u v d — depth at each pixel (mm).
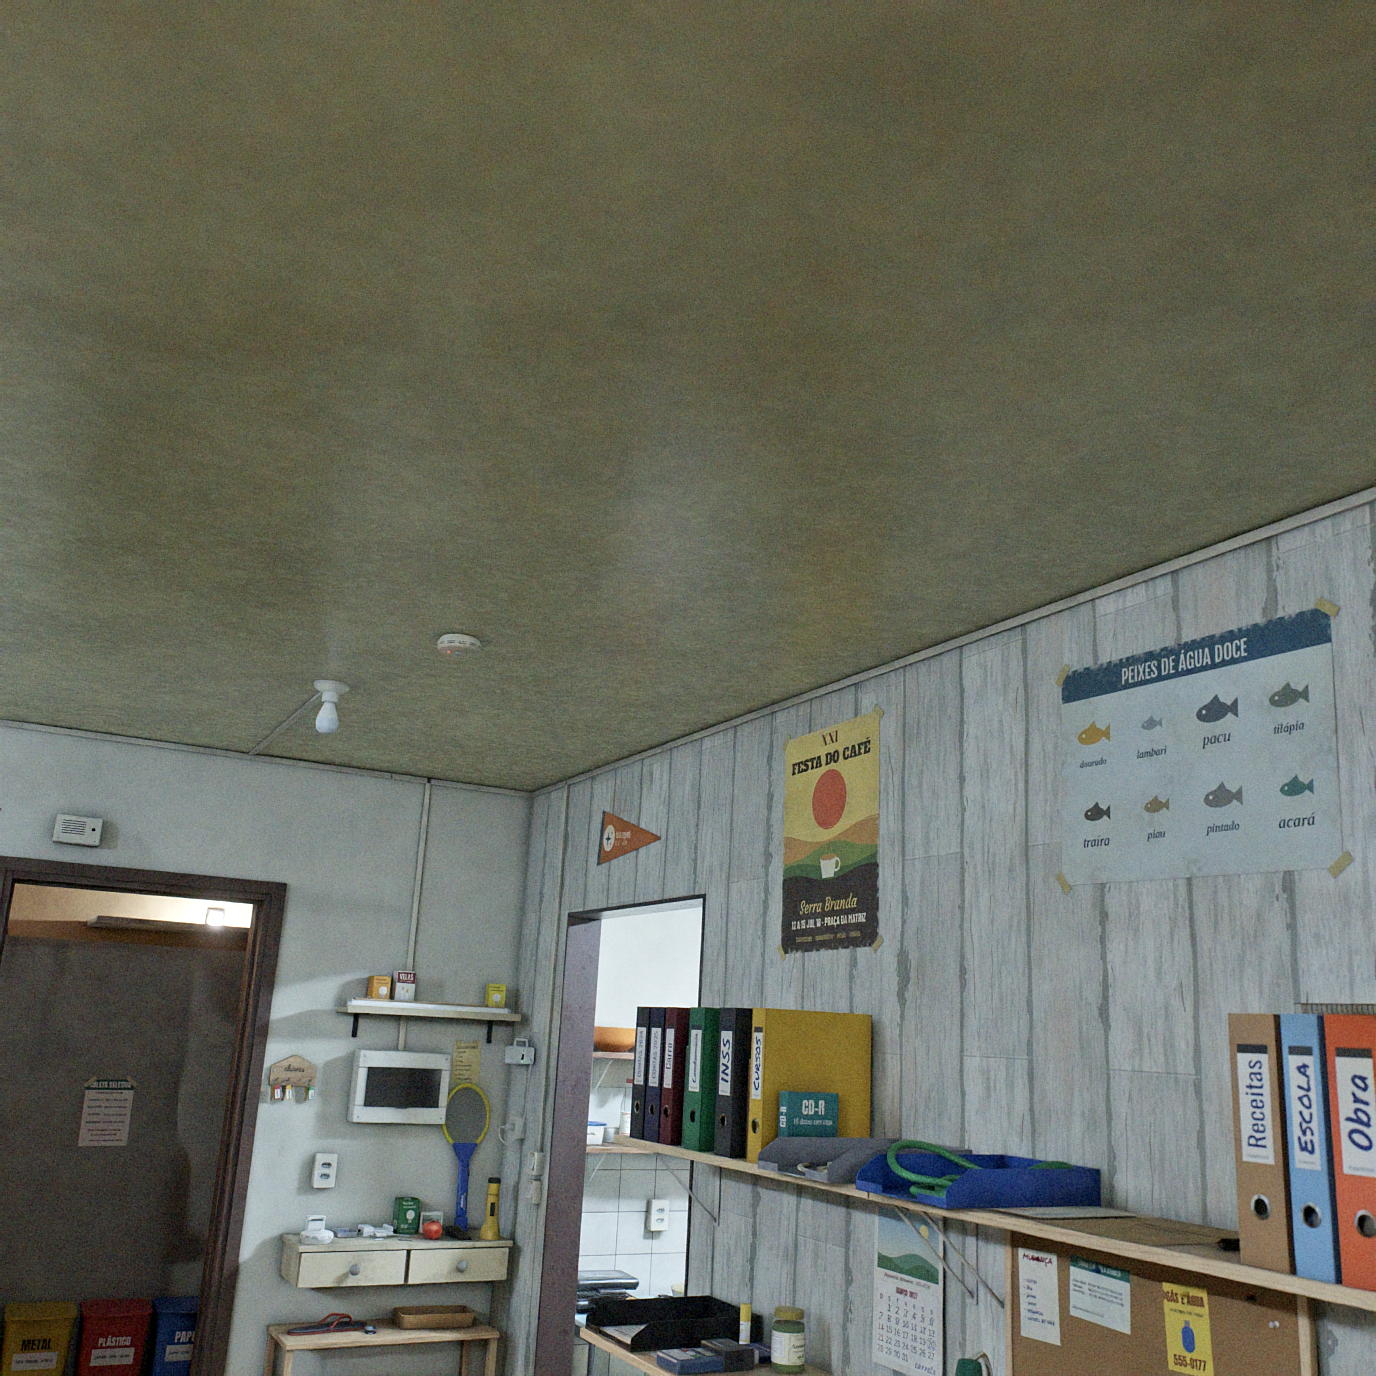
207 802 4556
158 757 4510
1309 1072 1683
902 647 3027
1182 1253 1799
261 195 1479
